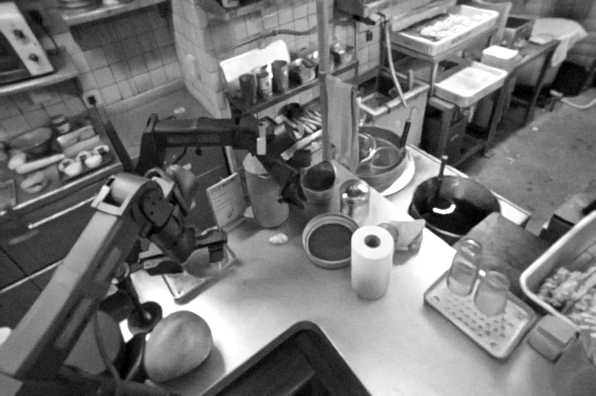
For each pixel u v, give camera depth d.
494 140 2.946
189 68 2.025
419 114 2.330
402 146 1.651
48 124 2.035
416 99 2.204
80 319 0.457
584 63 3.271
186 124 0.865
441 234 1.342
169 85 2.312
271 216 1.106
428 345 0.829
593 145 2.777
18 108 1.948
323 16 0.984
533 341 0.796
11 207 1.608
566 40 2.863
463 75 2.363
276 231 1.129
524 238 1.066
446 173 1.673
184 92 2.344
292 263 1.033
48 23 1.830
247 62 1.892
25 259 1.779
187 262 0.729
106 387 0.521
